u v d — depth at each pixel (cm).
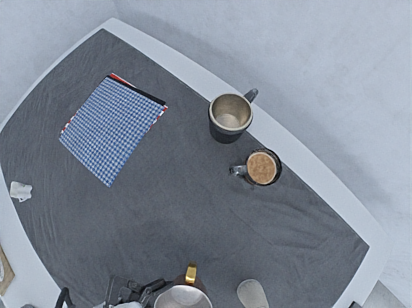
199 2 42.1
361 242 34.6
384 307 77.3
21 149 41.7
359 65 25.7
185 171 40.8
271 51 41.4
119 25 58.4
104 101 46.1
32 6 37.7
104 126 43.7
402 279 56.1
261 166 34.3
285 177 40.5
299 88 44.4
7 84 49.8
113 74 49.4
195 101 46.3
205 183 40.0
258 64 48.9
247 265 34.4
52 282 30.2
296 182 40.1
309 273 33.1
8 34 36.4
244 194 39.2
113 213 37.4
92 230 35.9
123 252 34.7
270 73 48.3
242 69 55.9
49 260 32.2
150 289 16.8
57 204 37.2
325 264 33.6
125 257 34.4
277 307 30.7
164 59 51.2
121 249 34.9
